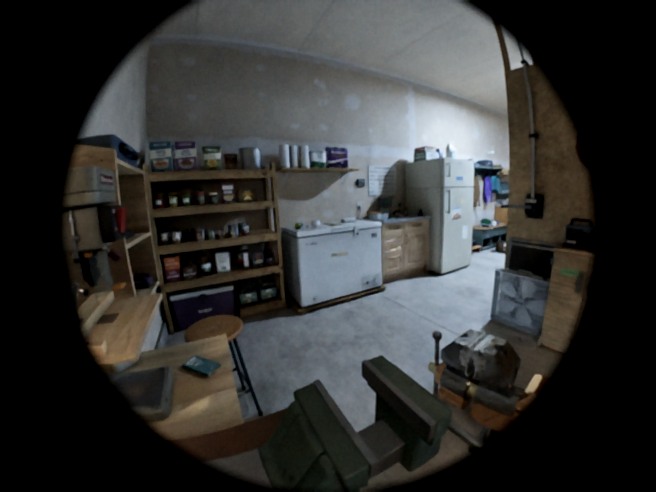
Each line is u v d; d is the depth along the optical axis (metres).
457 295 2.750
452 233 3.415
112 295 0.629
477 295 2.698
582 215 1.565
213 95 2.488
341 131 3.280
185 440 0.312
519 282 1.883
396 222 3.106
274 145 2.877
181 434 0.476
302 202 3.129
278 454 0.206
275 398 1.414
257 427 0.355
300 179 3.081
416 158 3.660
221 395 0.624
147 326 0.509
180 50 2.251
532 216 1.948
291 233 2.558
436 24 2.270
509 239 2.171
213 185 2.611
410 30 2.418
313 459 0.174
